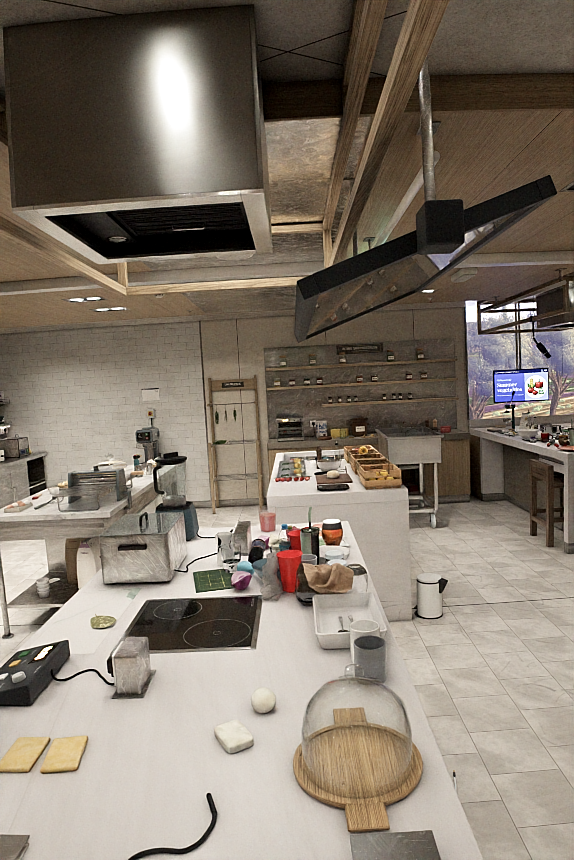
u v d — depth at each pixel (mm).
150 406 7812
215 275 3799
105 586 2182
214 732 1195
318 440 7272
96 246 1806
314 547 2212
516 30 1445
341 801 959
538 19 1396
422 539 5809
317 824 928
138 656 1375
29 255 3143
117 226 1712
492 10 1358
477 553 5240
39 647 1572
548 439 5797
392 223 2469
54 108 1327
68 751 1139
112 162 1338
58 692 1399
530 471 5638
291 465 5063
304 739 1143
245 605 1919
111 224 1687
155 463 5924
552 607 3919
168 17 1306
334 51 1525
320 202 2533
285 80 1669
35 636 1742
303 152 1960
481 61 1599
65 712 1307
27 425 7845
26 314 5363
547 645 3372
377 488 3839
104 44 1313
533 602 4031
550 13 1370
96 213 1572
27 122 1330
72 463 7889
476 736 2551
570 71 1659
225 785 1038
